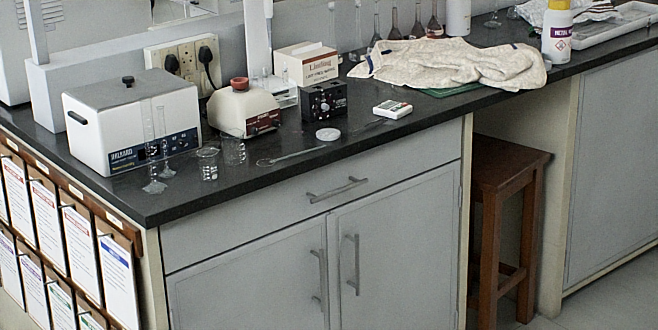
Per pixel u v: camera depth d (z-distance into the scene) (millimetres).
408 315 2529
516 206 2989
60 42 2462
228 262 2064
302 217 2169
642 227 3205
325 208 2208
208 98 2462
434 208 2464
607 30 2896
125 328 2057
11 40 2376
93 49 2344
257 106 2178
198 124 2133
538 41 2828
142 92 2058
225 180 1993
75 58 2280
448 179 2465
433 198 2449
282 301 2209
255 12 2495
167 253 1952
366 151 2238
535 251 2892
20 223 2457
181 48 2368
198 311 2053
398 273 2450
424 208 2438
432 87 2457
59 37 2456
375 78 2562
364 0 2772
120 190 1965
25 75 2427
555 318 3009
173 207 1886
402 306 2501
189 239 1978
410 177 2381
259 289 2150
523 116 2859
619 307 3055
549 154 2765
